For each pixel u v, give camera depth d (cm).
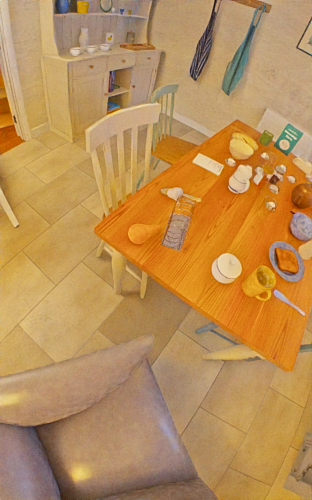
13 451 40.3
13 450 40.5
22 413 44.3
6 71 133.8
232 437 102.1
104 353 55.6
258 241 84.5
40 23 120.0
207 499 43.5
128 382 73.5
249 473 89.8
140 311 135.4
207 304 66.0
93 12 142.3
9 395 43.5
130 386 72.5
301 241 91.1
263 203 98.4
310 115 178.9
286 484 85.0
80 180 182.5
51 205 162.7
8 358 101.6
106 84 187.5
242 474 89.3
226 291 69.7
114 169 198.0
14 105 163.4
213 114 245.5
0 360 99.6
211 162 105.2
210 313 64.6
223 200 92.5
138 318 132.8
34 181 172.0
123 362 56.9
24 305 120.1
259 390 120.6
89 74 162.2
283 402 117.7
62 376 49.9
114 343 121.8
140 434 62.0
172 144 161.8
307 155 204.3
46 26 120.3
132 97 234.5
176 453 62.3
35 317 118.2
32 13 108.8
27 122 183.7
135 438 60.6
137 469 54.6
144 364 80.7
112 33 172.1
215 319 64.2
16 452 40.8
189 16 169.2
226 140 124.1
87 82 168.3
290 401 118.5
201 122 262.9
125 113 78.1
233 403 114.0
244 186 92.1
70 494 46.3
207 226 82.5
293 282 77.6
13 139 197.2
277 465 93.3
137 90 232.9
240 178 89.3
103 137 76.4
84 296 132.5
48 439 55.0
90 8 137.6
